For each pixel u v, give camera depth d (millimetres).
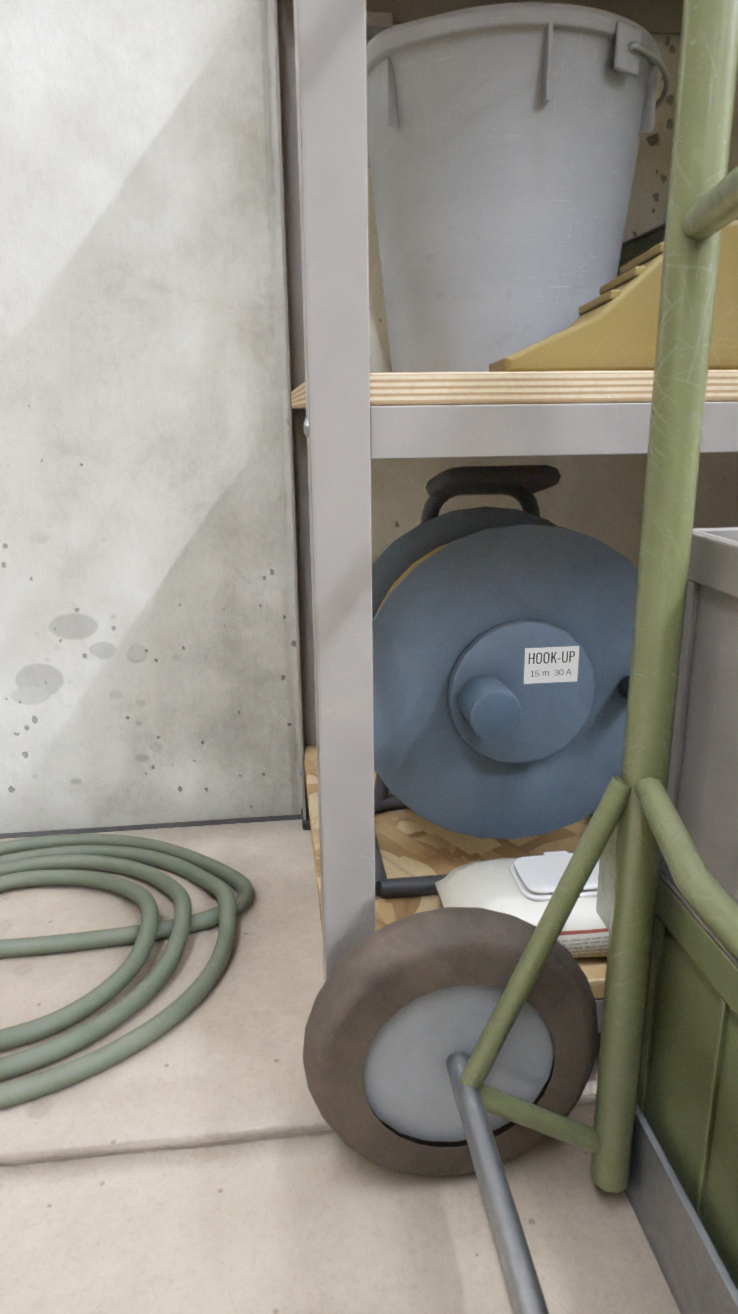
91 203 857
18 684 984
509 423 489
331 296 456
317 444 477
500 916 523
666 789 460
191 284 888
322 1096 523
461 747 701
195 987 728
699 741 457
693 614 453
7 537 937
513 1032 530
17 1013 723
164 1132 602
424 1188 556
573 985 522
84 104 832
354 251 452
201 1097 632
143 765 1030
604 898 549
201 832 1031
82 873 906
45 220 856
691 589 451
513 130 609
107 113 837
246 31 831
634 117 648
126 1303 487
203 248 880
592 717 707
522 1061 537
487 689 636
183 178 860
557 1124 518
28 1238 526
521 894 632
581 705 690
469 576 661
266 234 883
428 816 715
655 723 442
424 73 617
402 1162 542
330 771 534
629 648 694
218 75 839
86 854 951
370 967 506
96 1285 497
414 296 685
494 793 716
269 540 972
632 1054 501
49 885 912
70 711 1000
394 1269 504
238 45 834
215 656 1002
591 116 617
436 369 692
